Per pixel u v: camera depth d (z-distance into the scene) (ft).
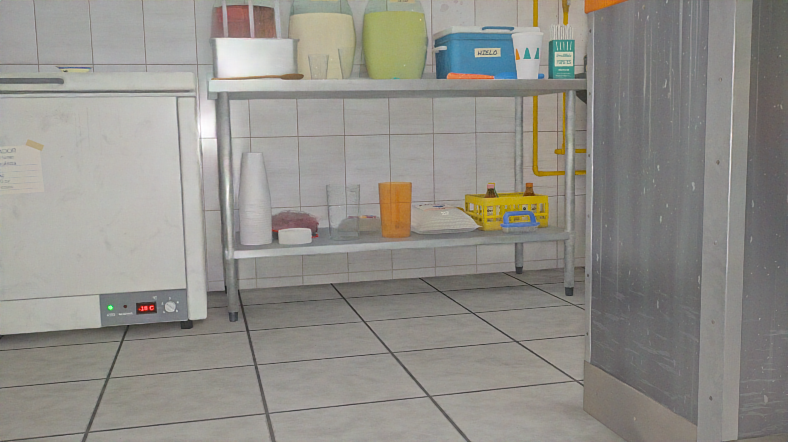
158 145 8.201
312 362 7.302
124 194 8.172
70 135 7.979
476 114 11.365
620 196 5.231
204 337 8.282
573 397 6.214
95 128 8.030
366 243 9.215
